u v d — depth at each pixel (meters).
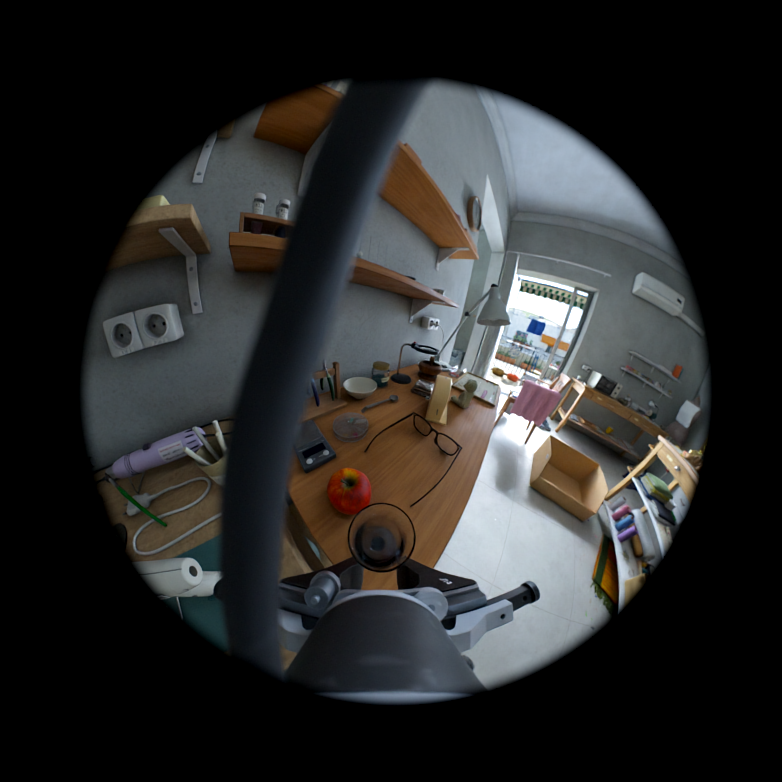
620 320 0.906
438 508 0.206
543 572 0.367
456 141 0.244
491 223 1.111
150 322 0.080
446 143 0.237
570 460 0.931
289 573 0.089
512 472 1.034
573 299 1.393
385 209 0.314
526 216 1.198
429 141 0.207
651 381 0.672
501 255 1.679
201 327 0.166
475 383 0.453
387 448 0.309
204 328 0.171
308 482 0.212
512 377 3.314
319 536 0.147
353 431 0.337
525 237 1.385
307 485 0.207
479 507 0.784
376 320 0.517
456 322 1.122
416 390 0.535
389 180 0.211
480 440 0.362
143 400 0.099
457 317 1.097
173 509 0.075
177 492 0.095
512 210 1.201
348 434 0.326
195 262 0.109
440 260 0.607
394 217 0.349
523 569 0.416
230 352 0.228
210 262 0.131
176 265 0.087
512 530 0.627
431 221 0.376
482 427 0.412
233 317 0.208
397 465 0.275
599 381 1.167
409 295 0.527
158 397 0.125
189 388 0.177
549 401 1.097
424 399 0.512
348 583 0.065
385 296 0.496
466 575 0.446
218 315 0.184
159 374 0.121
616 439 1.080
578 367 1.516
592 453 1.203
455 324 1.122
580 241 0.901
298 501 0.181
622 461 0.997
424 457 0.300
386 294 0.495
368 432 0.342
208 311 0.166
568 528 0.545
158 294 0.082
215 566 0.058
